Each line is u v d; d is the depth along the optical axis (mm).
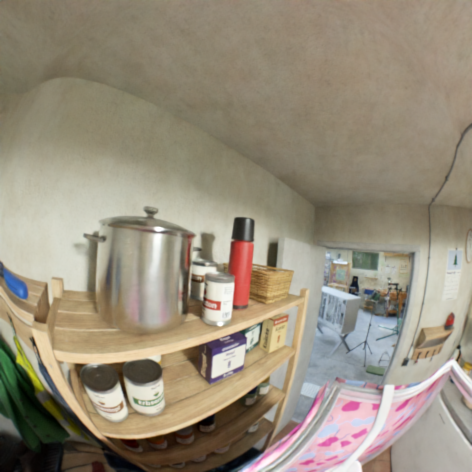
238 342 527
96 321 268
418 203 984
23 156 193
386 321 4200
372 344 3028
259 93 479
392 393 190
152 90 469
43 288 260
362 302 5774
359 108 428
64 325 198
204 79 437
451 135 181
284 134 679
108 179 457
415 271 968
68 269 366
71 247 376
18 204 210
